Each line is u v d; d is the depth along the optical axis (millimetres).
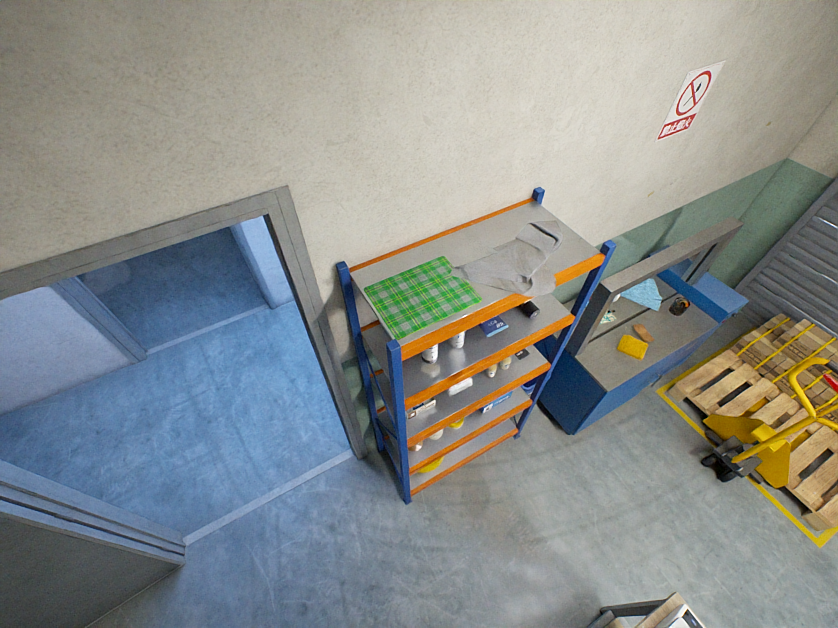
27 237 880
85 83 754
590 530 2466
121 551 1898
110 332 2956
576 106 1445
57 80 732
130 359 3203
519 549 2408
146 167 900
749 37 1669
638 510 2532
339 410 2204
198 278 3859
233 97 890
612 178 1898
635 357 2315
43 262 919
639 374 2311
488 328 1681
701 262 2416
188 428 2914
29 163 794
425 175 1318
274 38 852
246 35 825
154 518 2543
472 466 2717
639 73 1489
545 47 1206
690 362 3200
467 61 1111
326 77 957
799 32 1829
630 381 2324
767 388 2889
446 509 2552
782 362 2842
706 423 2807
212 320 3535
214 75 845
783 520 2486
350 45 935
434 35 1016
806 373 2782
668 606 1584
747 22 1595
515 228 1552
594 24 1236
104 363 3121
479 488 2628
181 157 922
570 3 1145
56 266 939
